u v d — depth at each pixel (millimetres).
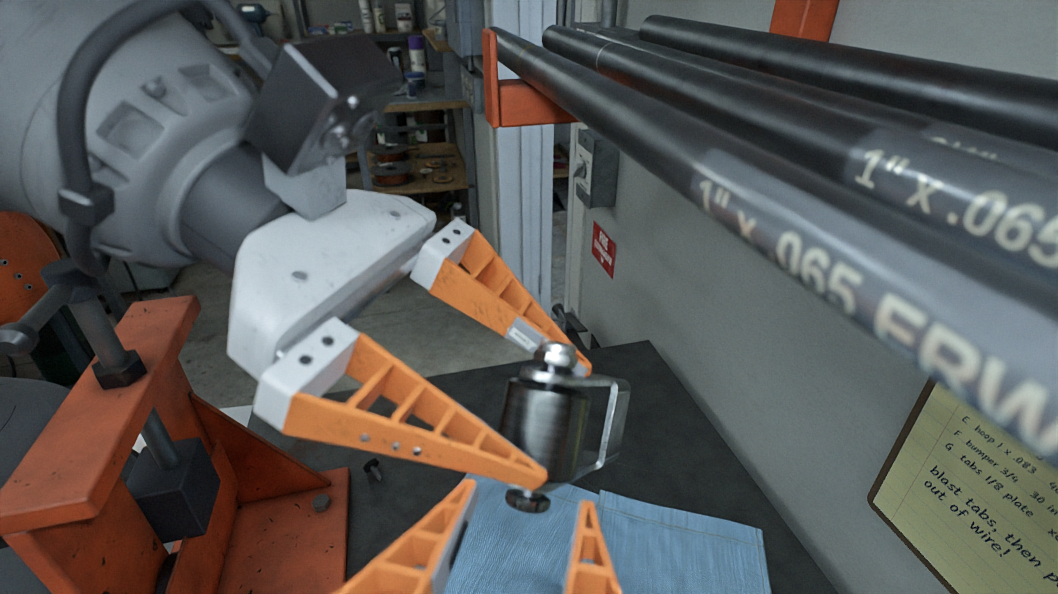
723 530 513
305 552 491
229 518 470
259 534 507
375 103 194
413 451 187
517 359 2166
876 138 178
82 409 314
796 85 280
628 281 879
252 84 226
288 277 193
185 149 201
